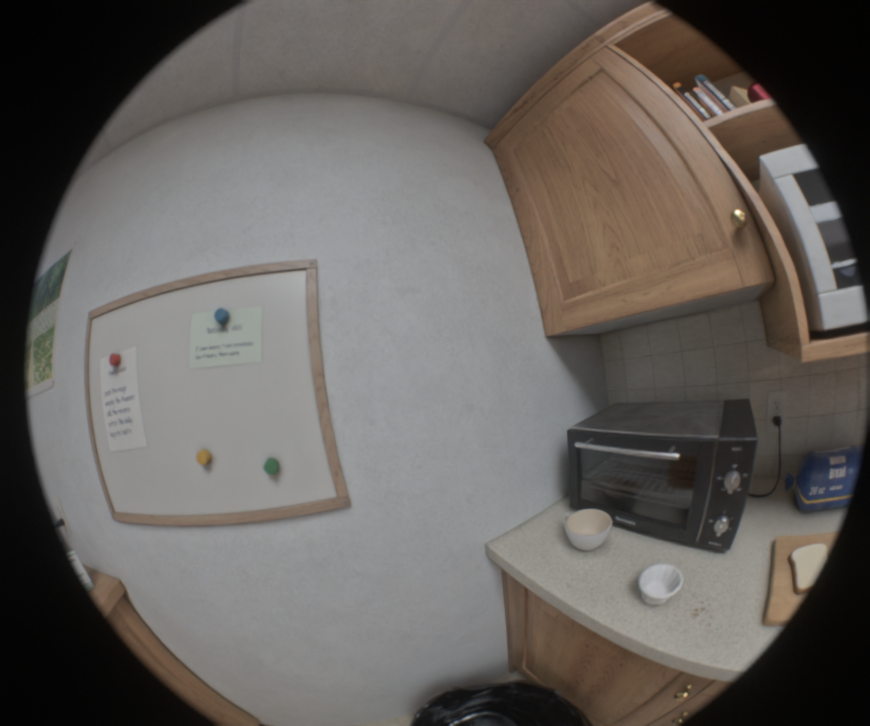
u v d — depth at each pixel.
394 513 0.428
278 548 0.317
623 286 0.420
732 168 0.119
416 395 0.472
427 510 0.458
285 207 0.372
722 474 0.222
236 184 0.313
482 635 0.480
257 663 0.185
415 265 0.495
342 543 0.374
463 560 0.482
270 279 0.353
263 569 0.291
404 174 0.501
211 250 0.300
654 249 0.338
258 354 0.338
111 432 0.155
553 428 0.638
